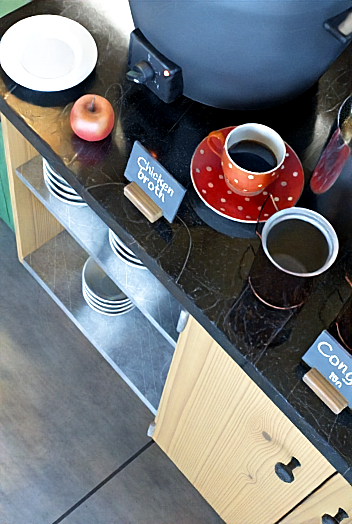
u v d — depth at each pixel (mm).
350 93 1242
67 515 1757
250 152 1118
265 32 1005
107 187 1125
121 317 1835
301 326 1059
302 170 1142
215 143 1158
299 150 1185
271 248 1072
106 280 1791
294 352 1042
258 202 1126
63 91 1191
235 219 1097
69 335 1943
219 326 1048
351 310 993
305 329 1058
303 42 1031
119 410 1872
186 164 1155
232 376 1188
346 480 1010
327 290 1087
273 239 1048
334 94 1238
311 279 985
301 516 1305
